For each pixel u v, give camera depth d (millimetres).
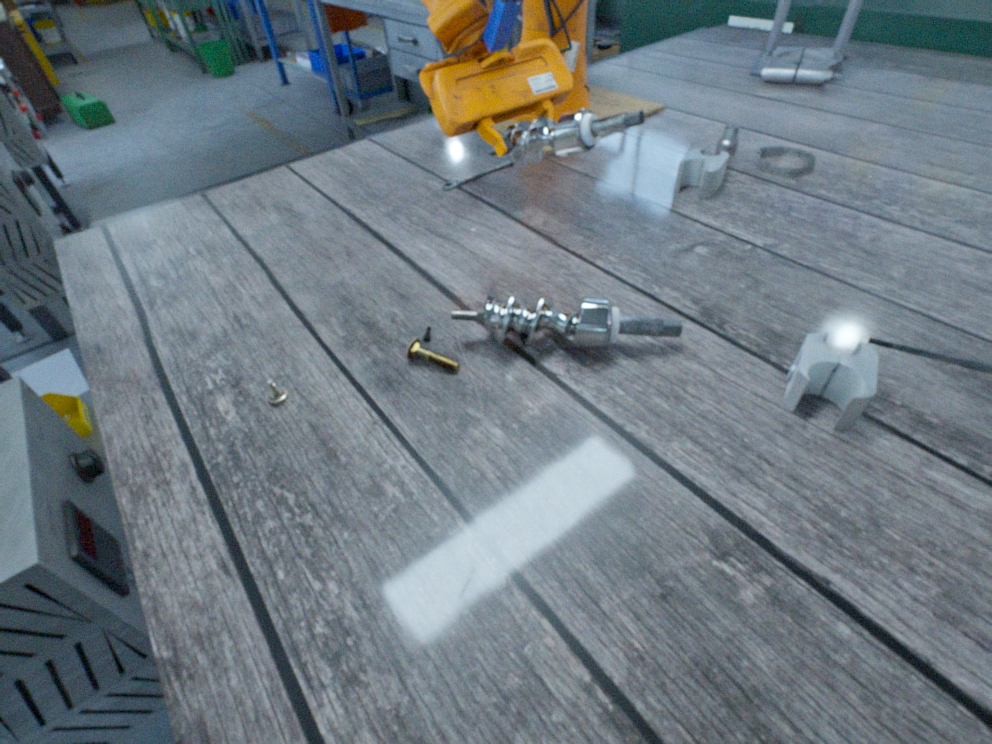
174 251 723
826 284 562
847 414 410
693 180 742
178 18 5034
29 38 4260
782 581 341
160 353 562
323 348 547
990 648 306
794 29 1377
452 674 316
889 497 379
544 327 503
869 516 369
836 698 294
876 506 374
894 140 806
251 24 4918
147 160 3409
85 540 531
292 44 5623
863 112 894
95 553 537
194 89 4591
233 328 584
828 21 1312
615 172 797
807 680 301
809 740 281
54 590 467
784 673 304
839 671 303
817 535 362
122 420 493
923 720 284
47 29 5509
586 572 355
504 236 684
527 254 648
